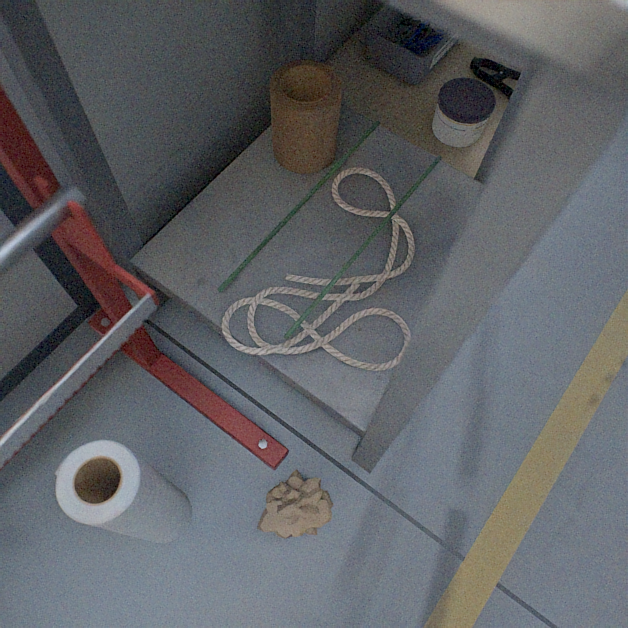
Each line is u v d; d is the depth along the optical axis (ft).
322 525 3.029
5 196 2.526
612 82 0.618
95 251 1.787
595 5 0.571
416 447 3.322
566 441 3.352
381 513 3.168
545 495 3.223
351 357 2.843
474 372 3.518
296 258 3.070
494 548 3.103
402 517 3.161
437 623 2.949
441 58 4.025
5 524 3.107
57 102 2.077
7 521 3.114
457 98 3.547
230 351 3.545
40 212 1.563
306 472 3.251
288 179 3.285
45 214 1.564
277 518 3.007
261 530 2.976
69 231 1.804
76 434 3.315
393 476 3.251
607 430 3.385
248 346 2.857
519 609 2.984
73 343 3.547
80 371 1.687
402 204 3.058
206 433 3.332
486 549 3.100
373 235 2.963
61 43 2.321
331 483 3.229
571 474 3.275
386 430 2.429
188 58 2.992
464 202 3.242
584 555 3.098
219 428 3.346
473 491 3.226
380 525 3.142
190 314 3.643
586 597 3.013
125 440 3.307
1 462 1.623
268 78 3.731
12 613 2.932
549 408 3.433
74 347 3.536
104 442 2.126
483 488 3.234
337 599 2.987
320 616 2.953
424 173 3.134
